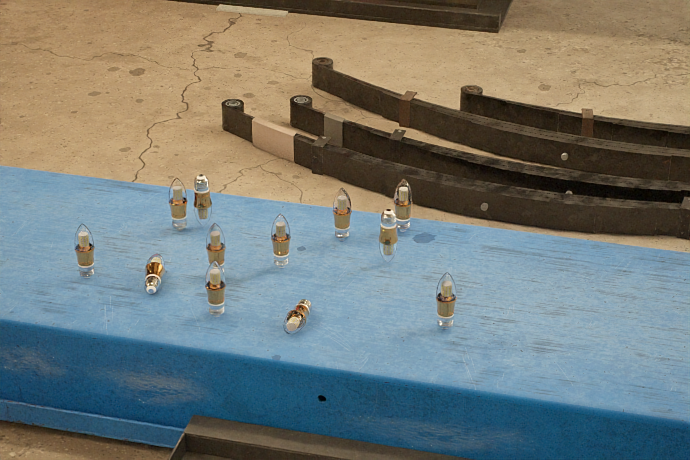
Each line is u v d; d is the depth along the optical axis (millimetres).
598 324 2625
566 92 3909
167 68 4034
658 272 2770
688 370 2509
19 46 4158
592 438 2453
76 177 3079
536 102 3858
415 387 2492
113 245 2850
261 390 2574
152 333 2601
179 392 2621
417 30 4254
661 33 4236
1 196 3011
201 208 2870
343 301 2687
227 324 2624
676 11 4373
